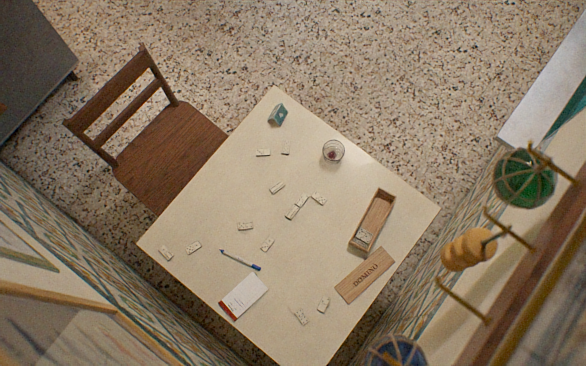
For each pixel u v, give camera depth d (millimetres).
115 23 2824
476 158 2640
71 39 2798
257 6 2854
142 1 2858
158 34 2808
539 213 1026
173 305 2282
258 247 1777
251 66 2763
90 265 1620
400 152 2647
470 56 2784
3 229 1144
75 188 2591
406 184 1835
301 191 1827
